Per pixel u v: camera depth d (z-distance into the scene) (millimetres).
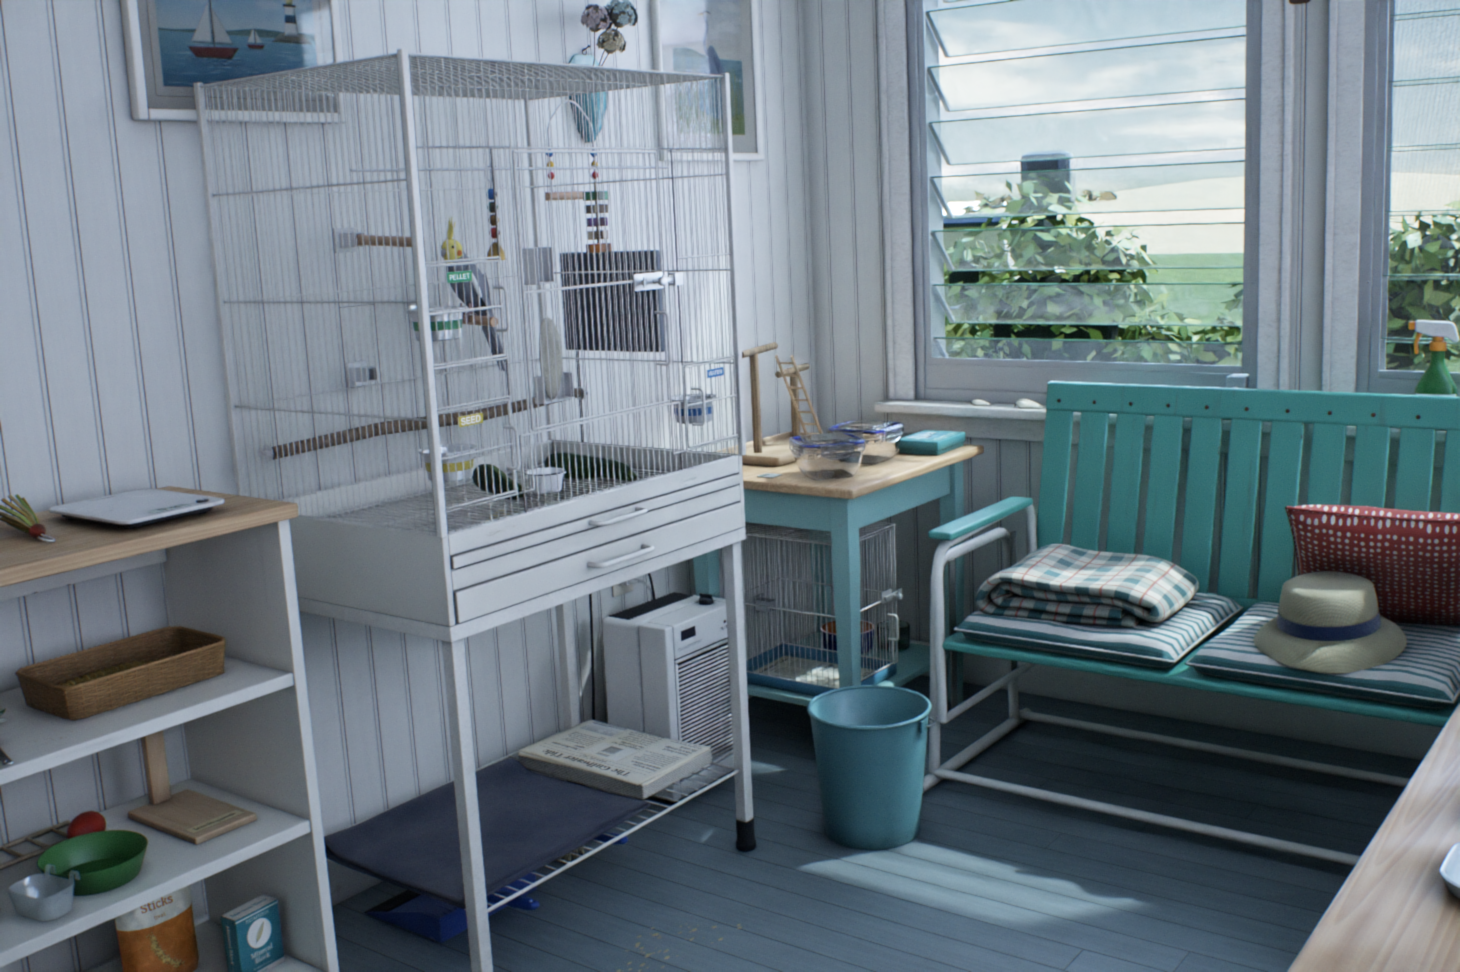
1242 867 2697
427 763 2906
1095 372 3478
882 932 2525
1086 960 2396
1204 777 3123
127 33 2255
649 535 2535
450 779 2960
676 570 3516
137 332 2326
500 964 2474
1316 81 3051
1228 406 3115
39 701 2037
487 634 3016
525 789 2778
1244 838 2744
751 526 3470
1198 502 3150
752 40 3587
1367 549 2656
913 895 2656
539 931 2585
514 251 2997
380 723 2800
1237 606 3056
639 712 3109
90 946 2333
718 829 2982
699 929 2567
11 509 2178
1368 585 2639
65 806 2283
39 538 1933
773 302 3762
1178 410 3180
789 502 3251
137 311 2324
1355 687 2541
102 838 2111
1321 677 2582
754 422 3465
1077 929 2501
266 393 2535
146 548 1952
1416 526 2603
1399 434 2998
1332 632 2595
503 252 2379
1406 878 1078
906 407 3700
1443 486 2857
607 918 2623
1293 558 3261
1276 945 2410
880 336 3807
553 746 2929
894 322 3753
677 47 3359
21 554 1877
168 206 2354
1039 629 2912
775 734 3509
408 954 2521
